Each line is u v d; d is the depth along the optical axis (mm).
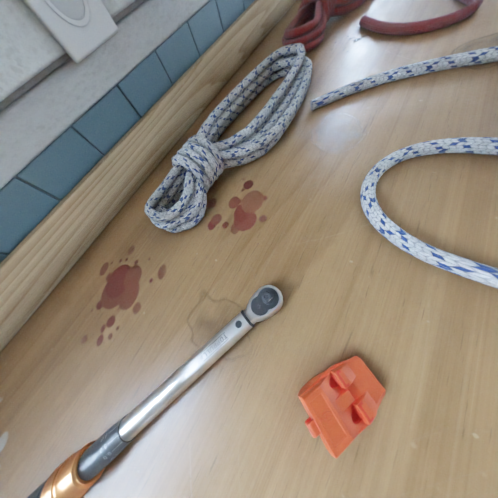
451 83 183
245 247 176
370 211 141
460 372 96
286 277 149
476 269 104
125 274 214
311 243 156
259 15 381
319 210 168
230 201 211
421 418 93
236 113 288
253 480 103
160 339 162
